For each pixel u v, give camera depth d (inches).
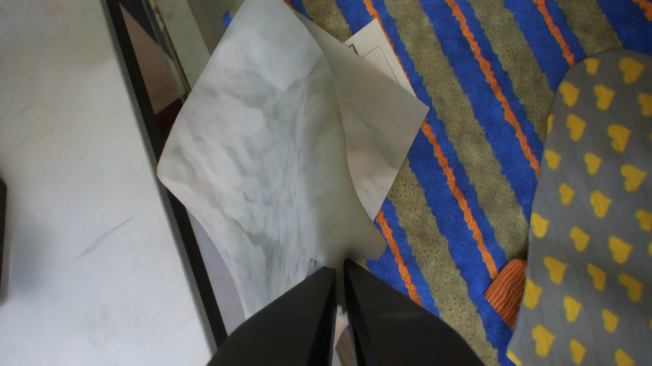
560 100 10.63
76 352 12.70
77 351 12.70
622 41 10.72
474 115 10.91
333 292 4.90
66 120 13.64
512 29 11.06
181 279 12.60
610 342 9.50
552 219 10.31
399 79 11.19
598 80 10.58
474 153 10.80
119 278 12.82
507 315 10.18
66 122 13.63
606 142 10.38
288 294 4.26
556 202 10.33
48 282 13.06
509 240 10.46
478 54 11.08
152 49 39.33
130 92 13.75
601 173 10.31
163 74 43.30
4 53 14.17
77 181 13.35
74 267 13.02
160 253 12.77
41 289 13.06
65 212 13.27
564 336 9.51
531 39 10.97
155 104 46.73
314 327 3.54
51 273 13.08
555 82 10.78
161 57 40.99
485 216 10.59
